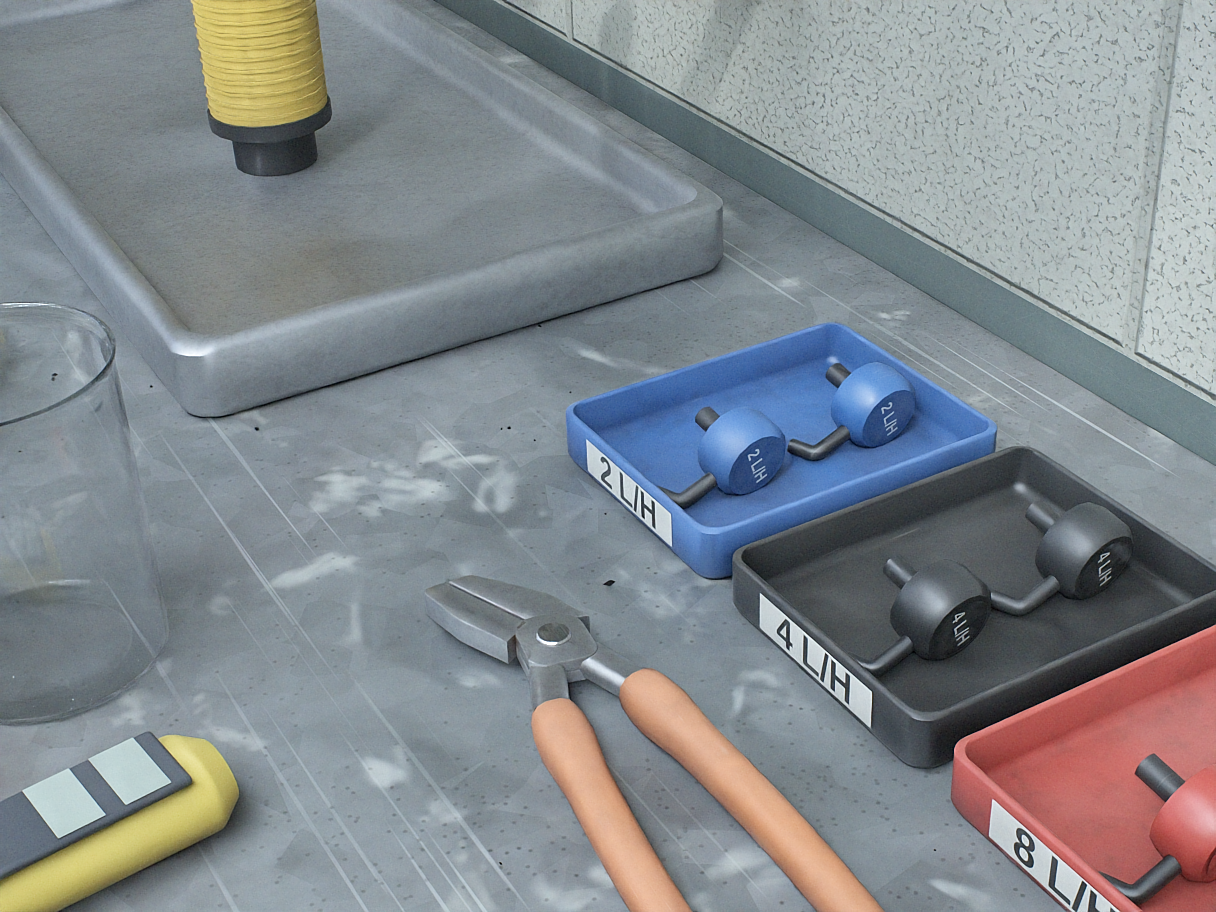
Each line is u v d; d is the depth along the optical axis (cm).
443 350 78.0
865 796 53.8
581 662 57.9
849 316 79.5
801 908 50.2
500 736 56.8
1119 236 69.8
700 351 77.4
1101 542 59.2
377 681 59.4
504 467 70.2
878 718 55.1
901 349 76.8
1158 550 61.1
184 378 73.0
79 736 57.6
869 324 78.8
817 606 61.2
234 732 57.5
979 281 78.2
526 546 65.6
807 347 74.3
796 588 62.1
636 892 49.2
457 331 77.7
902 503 64.0
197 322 78.9
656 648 60.2
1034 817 49.7
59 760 56.7
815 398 72.9
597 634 61.0
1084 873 48.0
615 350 77.8
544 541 65.8
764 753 55.6
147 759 52.3
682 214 81.2
